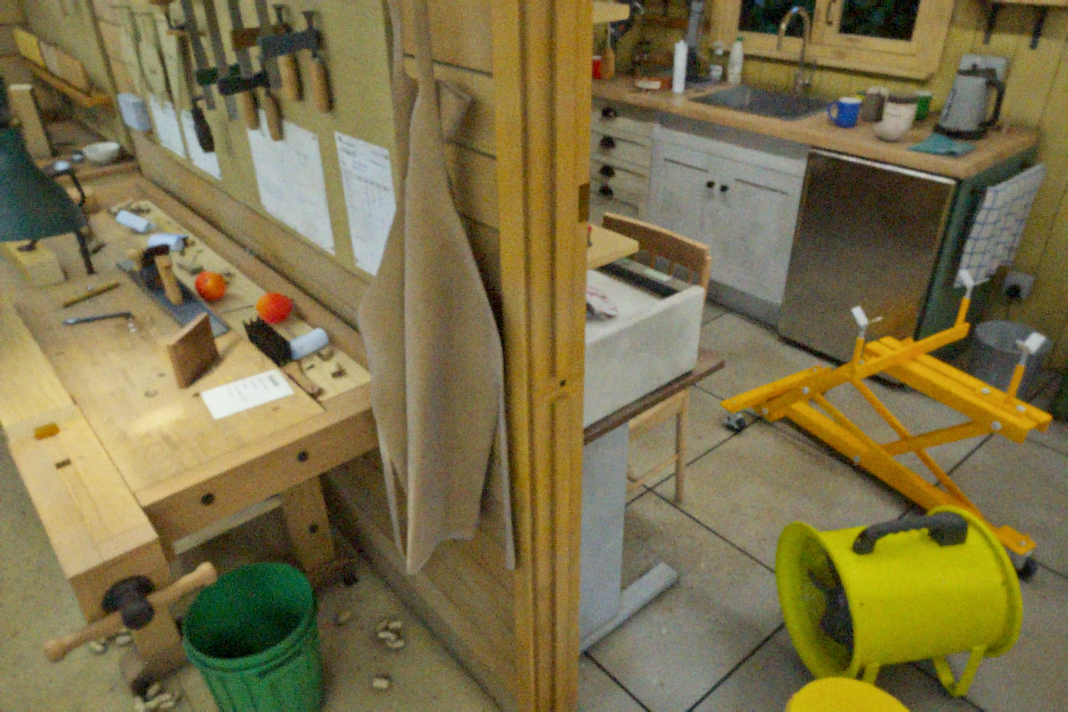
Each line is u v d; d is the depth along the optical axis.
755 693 1.897
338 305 1.772
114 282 1.899
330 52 1.348
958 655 1.982
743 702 1.876
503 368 1.307
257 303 1.769
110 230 2.230
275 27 1.409
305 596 1.832
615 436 1.723
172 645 1.944
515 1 0.954
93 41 2.538
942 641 1.732
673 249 2.144
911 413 2.885
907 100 2.846
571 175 1.093
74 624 2.118
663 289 1.722
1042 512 2.424
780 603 2.009
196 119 1.834
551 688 1.658
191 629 1.722
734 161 3.244
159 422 1.408
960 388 2.177
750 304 3.522
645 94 3.504
